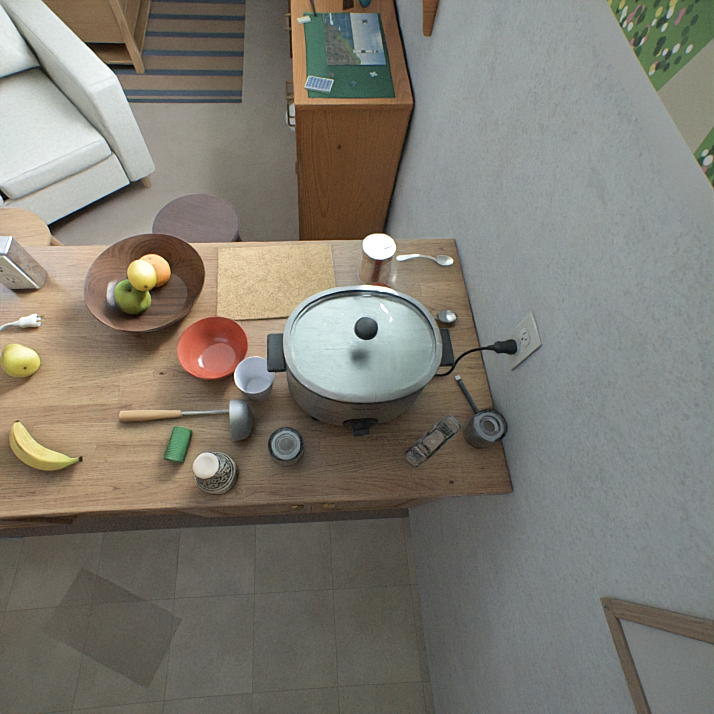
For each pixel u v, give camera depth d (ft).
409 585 5.118
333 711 4.591
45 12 6.299
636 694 1.677
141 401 2.818
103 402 2.808
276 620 4.928
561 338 2.113
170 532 5.301
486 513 3.075
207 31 9.865
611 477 1.803
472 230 3.156
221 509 4.015
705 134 1.361
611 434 1.793
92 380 2.872
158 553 5.196
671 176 1.483
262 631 4.879
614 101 1.735
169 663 4.733
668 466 1.526
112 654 4.758
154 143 8.281
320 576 5.135
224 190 7.801
